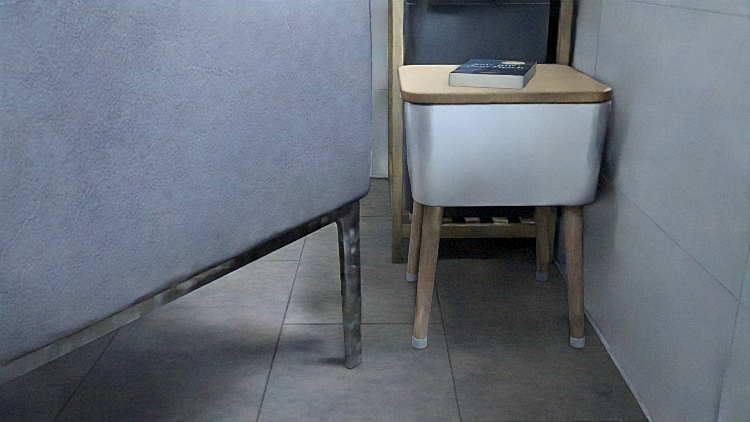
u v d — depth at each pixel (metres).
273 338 1.269
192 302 1.408
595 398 1.086
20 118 0.600
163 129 0.729
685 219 0.918
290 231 0.949
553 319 1.330
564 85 1.131
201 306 1.391
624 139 1.144
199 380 1.142
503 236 1.564
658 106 1.004
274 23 0.840
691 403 0.903
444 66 1.355
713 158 0.840
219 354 1.218
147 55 0.696
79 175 0.656
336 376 1.150
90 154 0.662
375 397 1.093
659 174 1.002
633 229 1.106
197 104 0.762
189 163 0.768
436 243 1.188
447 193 1.138
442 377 1.145
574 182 1.130
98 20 0.645
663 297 0.990
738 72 0.781
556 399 1.085
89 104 0.652
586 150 1.111
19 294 0.629
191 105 0.755
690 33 0.900
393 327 1.305
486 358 1.199
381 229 1.791
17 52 0.588
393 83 1.454
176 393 1.108
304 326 1.311
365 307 1.382
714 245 0.839
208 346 1.244
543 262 1.475
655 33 1.014
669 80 0.966
